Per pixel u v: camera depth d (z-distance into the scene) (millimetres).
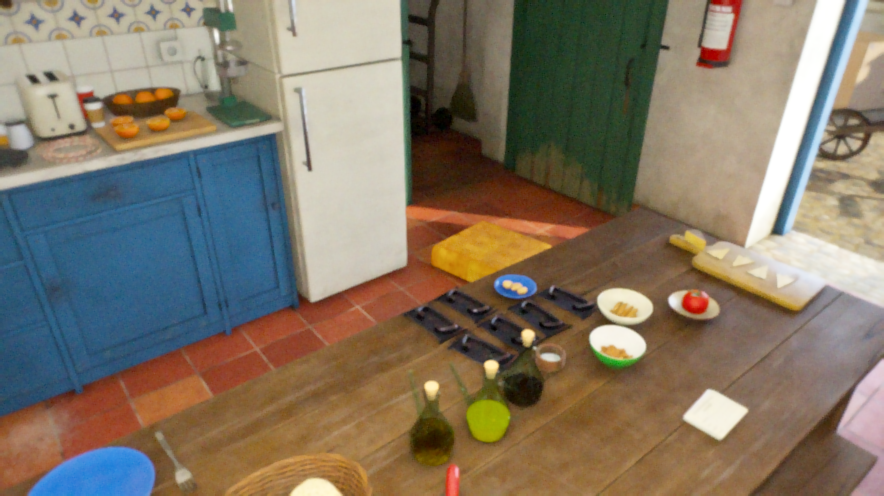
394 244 2975
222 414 1208
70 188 2021
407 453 1128
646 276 1679
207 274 2462
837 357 1386
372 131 2628
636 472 1097
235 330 2673
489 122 4421
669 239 1868
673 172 3581
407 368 1334
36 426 2175
